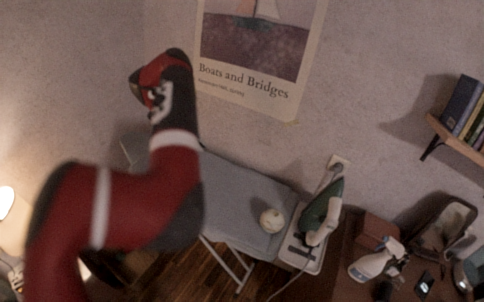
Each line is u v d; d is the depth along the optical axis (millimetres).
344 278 528
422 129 486
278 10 535
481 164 275
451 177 478
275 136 801
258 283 1220
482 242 446
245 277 1225
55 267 104
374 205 720
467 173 430
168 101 330
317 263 576
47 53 458
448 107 373
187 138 311
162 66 440
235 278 1139
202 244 1414
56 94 567
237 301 1097
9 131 411
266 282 1230
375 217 657
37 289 82
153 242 205
